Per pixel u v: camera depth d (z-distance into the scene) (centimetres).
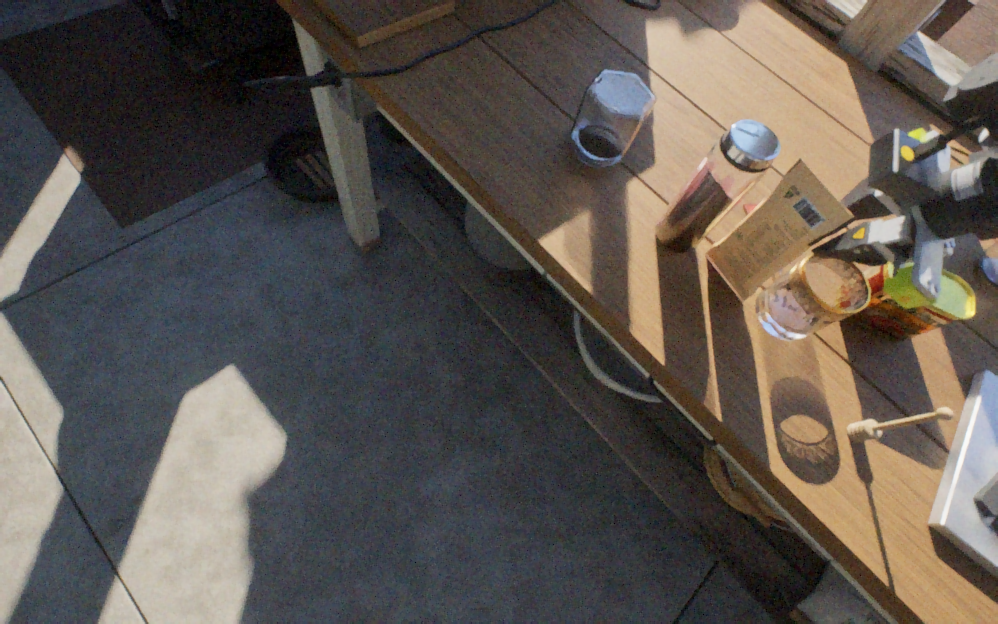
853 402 55.5
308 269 144.8
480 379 138.5
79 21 171.4
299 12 69.9
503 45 72.5
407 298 145.8
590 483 130.8
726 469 103.7
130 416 120.5
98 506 111.5
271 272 142.6
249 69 174.1
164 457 117.8
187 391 125.0
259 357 131.5
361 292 144.3
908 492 51.8
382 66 66.8
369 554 115.8
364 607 111.1
